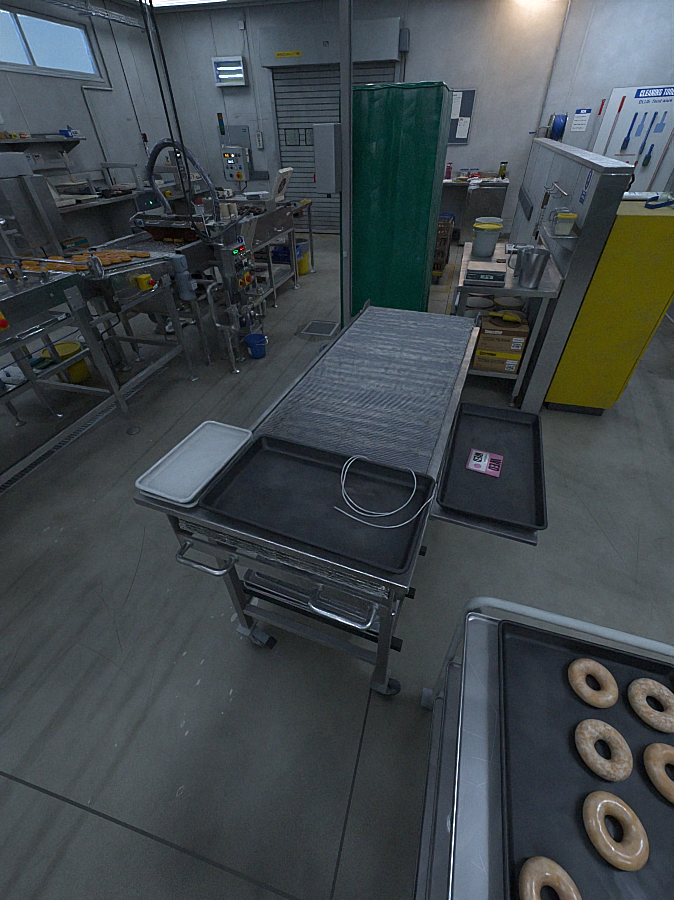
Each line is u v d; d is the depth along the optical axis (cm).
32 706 145.4
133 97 628.2
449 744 96.5
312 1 577.4
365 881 110.8
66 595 179.0
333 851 115.3
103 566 190.4
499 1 530.9
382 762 130.5
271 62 605.8
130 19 604.8
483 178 613.7
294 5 584.9
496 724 76.0
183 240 326.4
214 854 115.3
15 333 198.5
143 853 115.9
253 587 142.7
